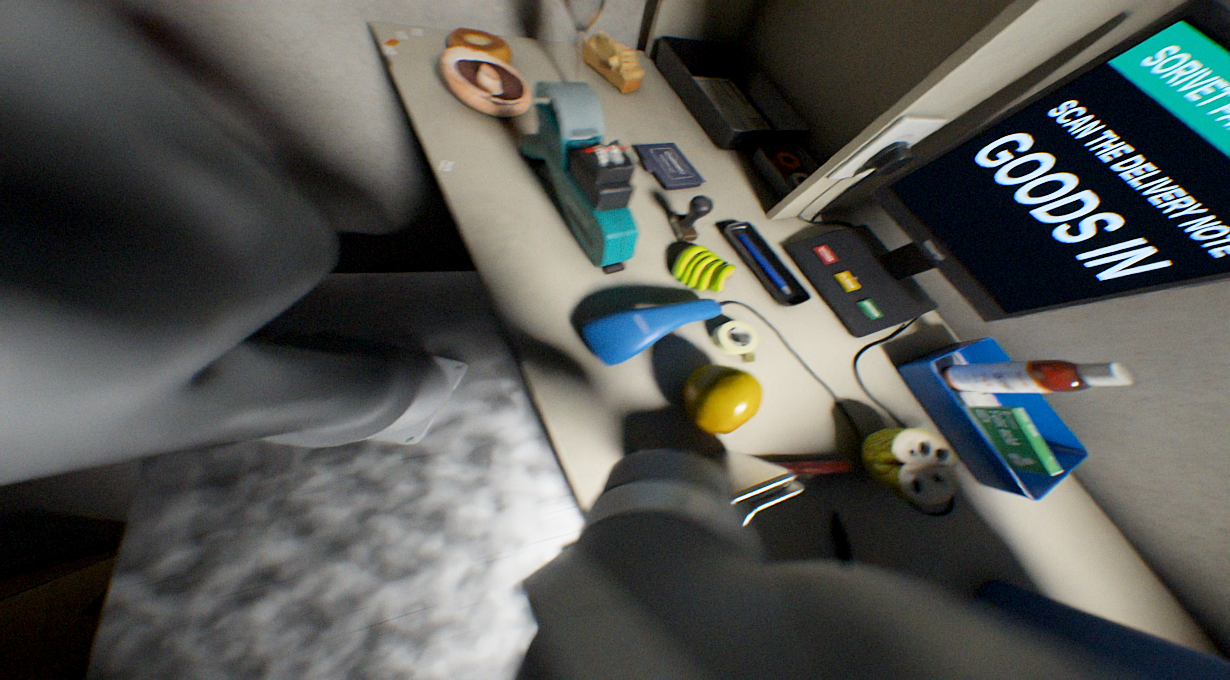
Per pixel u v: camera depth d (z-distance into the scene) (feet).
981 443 1.098
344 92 1.592
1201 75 0.682
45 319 0.246
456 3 1.383
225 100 1.477
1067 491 1.279
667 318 0.857
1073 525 1.215
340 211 2.354
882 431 1.020
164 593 0.731
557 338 0.962
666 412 0.961
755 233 1.333
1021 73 0.873
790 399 1.099
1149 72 0.724
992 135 0.942
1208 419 1.003
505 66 1.237
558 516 0.995
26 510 2.319
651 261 1.177
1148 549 1.238
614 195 0.786
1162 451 1.110
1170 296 0.974
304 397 0.533
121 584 0.720
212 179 0.238
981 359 1.375
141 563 0.739
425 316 1.128
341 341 0.821
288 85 1.493
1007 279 1.027
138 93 0.178
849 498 1.010
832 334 1.277
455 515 0.928
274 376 0.480
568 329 0.983
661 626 0.189
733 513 0.347
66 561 2.277
